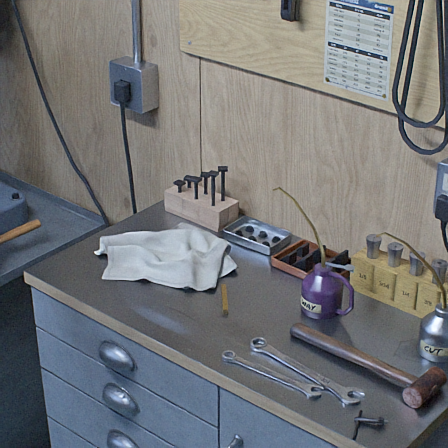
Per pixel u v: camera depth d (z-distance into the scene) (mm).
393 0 1805
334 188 2099
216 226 2227
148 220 2279
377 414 1680
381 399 1716
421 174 1939
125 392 2011
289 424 1719
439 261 1897
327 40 1937
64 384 2163
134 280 2055
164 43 2265
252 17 2040
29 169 2802
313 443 1697
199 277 2054
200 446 1917
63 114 2607
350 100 1985
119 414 2067
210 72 2206
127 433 2071
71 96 2557
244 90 2161
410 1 1713
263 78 2112
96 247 2172
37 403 2779
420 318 1934
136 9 2255
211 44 2143
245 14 2049
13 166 2850
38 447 2841
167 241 2144
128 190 2547
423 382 1695
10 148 2827
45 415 2821
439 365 1800
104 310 1958
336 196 2103
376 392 1733
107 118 2495
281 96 2099
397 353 1834
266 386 1750
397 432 1638
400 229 2024
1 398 2659
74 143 2621
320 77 1985
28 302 2627
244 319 1933
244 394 1760
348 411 1688
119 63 2308
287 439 1738
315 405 1703
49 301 2074
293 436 1724
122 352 1955
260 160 2208
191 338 1877
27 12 2549
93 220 2647
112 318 1938
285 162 2162
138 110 2323
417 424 1655
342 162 2058
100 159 2574
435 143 1890
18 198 2598
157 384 1931
